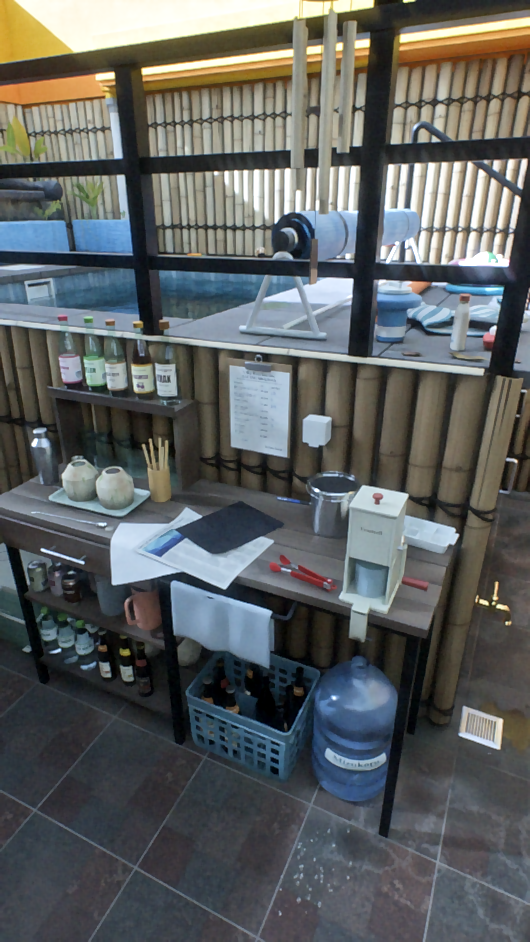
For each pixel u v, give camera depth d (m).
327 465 1.795
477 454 1.598
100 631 1.990
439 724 2.063
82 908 1.532
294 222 1.831
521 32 3.321
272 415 1.783
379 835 1.702
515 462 2.119
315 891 1.565
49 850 1.670
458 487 1.636
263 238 4.793
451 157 1.320
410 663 1.378
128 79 1.572
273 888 1.572
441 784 1.850
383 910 1.522
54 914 1.520
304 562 1.542
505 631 2.512
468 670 2.302
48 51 4.985
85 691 2.215
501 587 2.801
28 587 2.081
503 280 1.376
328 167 1.155
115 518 1.769
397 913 1.516
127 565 1.611
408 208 3.328
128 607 1.782
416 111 3.931
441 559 1.550
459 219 4.095
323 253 1.900
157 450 2.082
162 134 4.795
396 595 1.408
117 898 1.553
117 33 4.342
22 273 3.785
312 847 1.671
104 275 4.529
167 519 1.761
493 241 4.065
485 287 2.722
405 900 1.544
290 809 1.776
